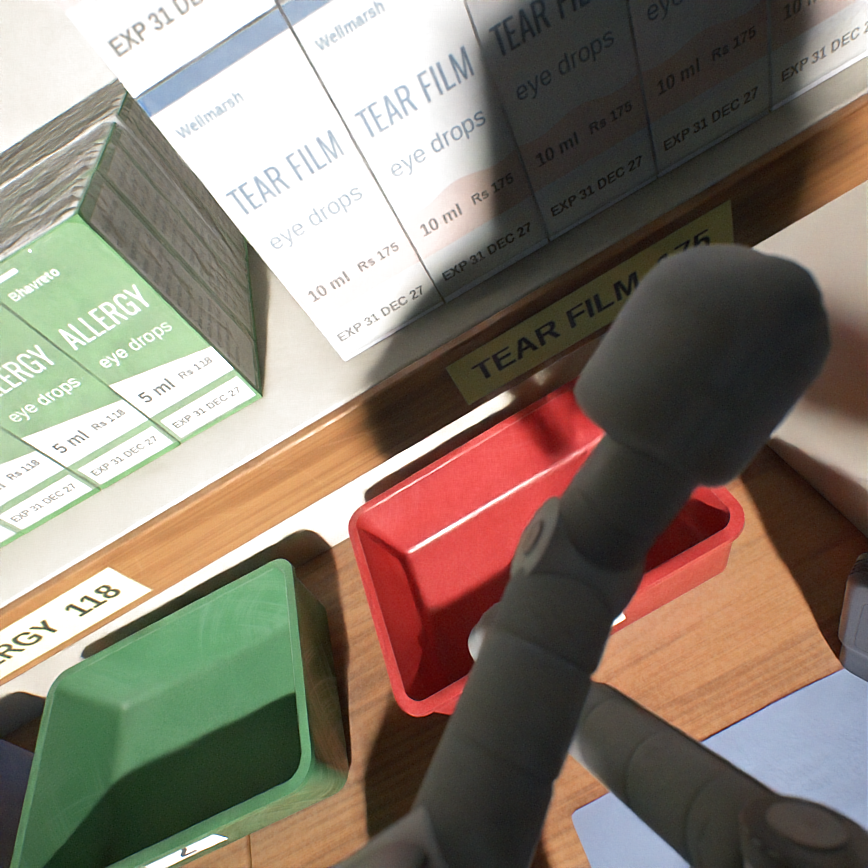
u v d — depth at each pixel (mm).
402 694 330
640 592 312
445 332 156
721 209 149
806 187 153
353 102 123
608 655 359
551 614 71
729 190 146
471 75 127
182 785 420
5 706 503
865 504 320
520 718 66
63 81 251
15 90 248
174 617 438
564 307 153
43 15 236
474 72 126
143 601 174
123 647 442
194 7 106
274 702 430
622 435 69
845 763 284
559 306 152
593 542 72
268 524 170
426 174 138
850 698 298
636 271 153
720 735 311
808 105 151
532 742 66
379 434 161
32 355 144
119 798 435
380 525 436
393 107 126
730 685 324
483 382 161
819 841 67
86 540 166
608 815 310
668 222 147
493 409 460
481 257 156
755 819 72
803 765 290
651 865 291
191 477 163
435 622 416
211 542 168
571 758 334
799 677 313
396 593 407
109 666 451
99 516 170
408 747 374
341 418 154
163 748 446
